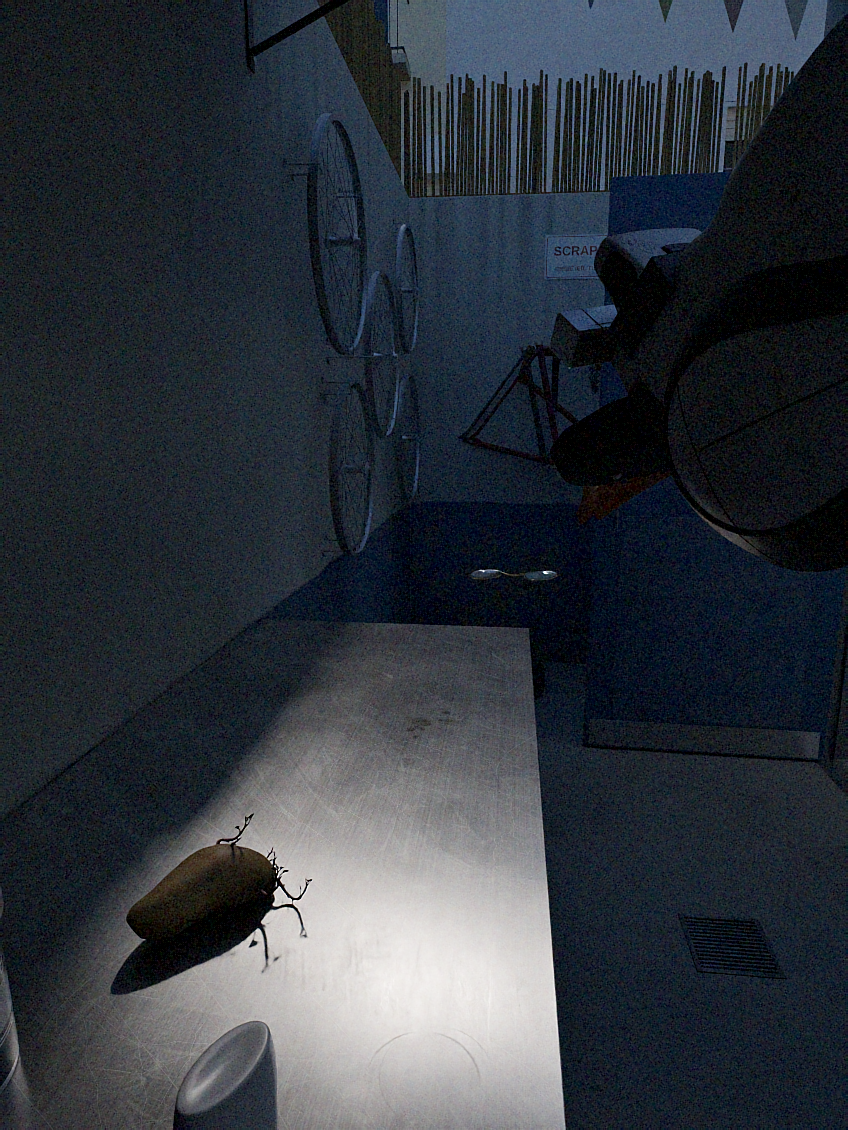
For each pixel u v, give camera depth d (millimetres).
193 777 815
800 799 2422
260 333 1461
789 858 2095
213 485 1249
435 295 3470
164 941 559
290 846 683
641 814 2327
